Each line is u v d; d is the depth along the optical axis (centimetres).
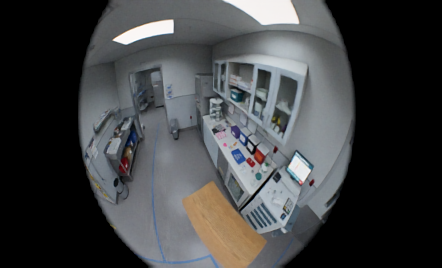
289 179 73.3
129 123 176.8
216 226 54.5
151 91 526.3
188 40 203.5
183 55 245.9
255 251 23.5
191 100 316.0
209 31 147.4
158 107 494.7
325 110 38.4
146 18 52.1
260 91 109.7
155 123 356.1
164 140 280.8
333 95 24.6
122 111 179.7
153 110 460.1
